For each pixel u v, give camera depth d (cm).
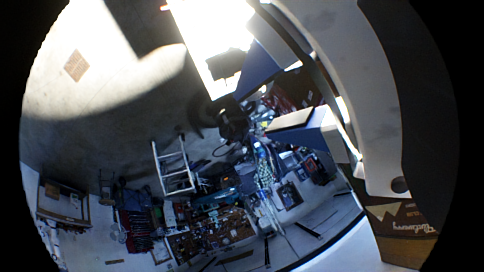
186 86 125.4
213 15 25.2
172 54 90.7
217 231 492.2
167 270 241.4
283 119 6.8
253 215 505.8
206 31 28.8
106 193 196.4
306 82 99.3
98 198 183.6
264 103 193.2
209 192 269.3
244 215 509.6
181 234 433.0
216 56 37.3
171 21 65.9
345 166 93.3
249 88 5.5
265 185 274.9
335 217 254.1
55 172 67.4
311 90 98.8
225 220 510.5
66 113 54.1
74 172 103.1
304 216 454.3
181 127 170.2
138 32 58.7
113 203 138.8
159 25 63.7
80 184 127.3
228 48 36.4
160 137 165.0
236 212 520.5
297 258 177.5
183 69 108.2
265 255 247.7
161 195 337.1
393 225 39.4
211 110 155.3
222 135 151.5
